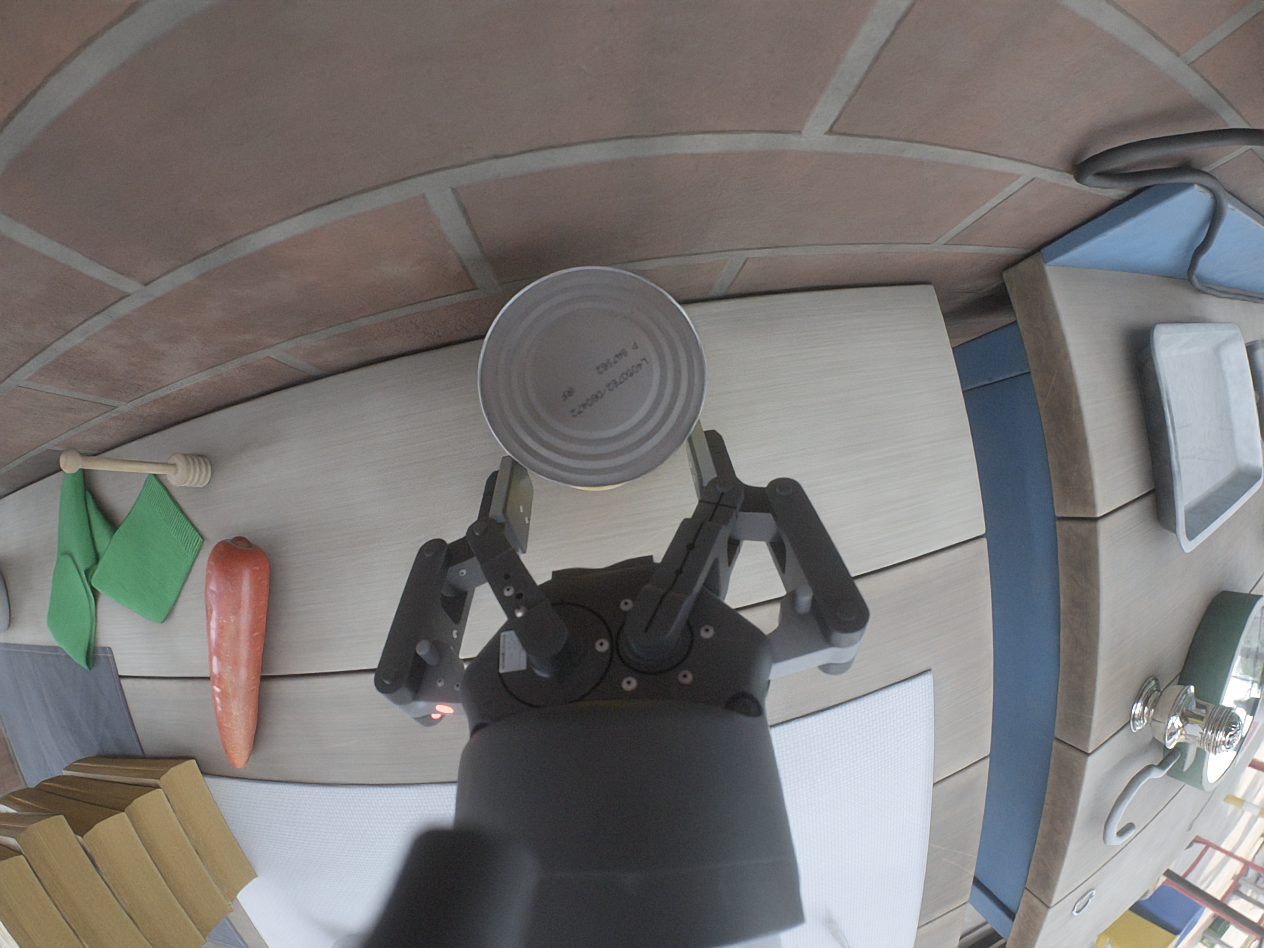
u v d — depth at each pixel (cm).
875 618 26.1
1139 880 20.7
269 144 8.3
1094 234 17.5
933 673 26.2
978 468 36.8
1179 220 13.5
